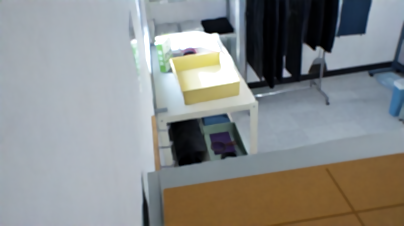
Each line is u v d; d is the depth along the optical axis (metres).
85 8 0.333
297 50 3.661
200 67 1.863
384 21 4.293
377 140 0.620
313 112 3.933
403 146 0.600
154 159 0.990
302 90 4.370
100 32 0.400
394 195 0.487
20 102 0.152
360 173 0.529
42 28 0.197
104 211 0.277
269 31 3.511
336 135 3.546
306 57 4.393
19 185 0.138
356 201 0.484
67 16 0.258
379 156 0.557
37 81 0.176
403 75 4.484
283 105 4.109
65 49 0.238
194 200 0.510
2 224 0.121
